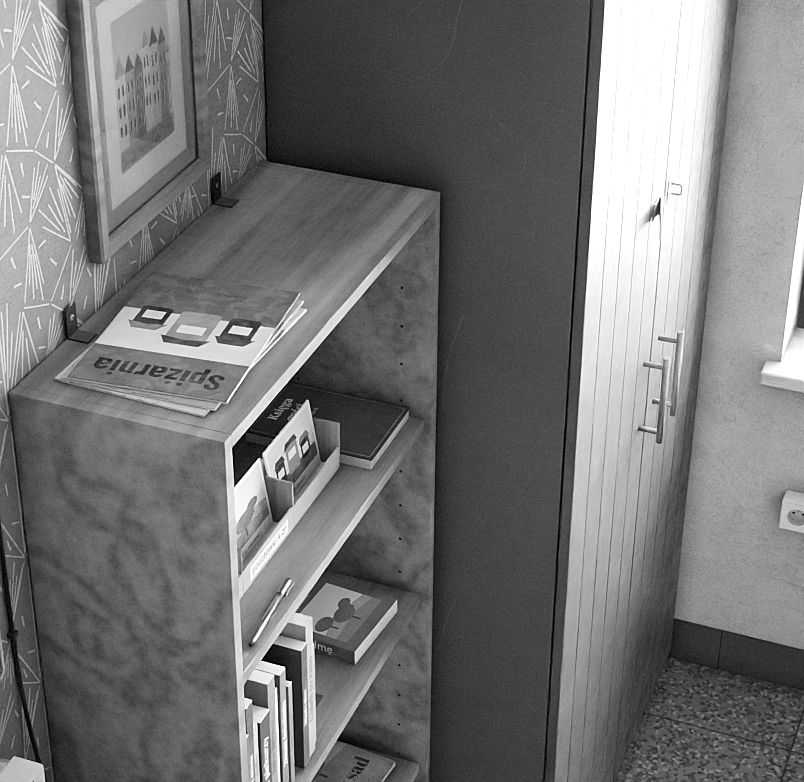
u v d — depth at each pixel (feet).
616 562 10.840
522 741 10.347
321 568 8.341
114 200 7.676
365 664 9.421
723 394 12.321
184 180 8.166
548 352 9.040
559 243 8.723
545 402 9.188
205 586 7.344
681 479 12.400
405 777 10.429
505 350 9.127
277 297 7.793
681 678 13.346
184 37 7.974
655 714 13.024
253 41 8.704
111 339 7.498
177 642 7.558
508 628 9.986
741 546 12.855
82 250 7.576
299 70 8.792
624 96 8.736
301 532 8.528
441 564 9.943
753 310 11.938
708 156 11.014
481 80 8.463
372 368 9.304
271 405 9.321
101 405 7.156
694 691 13.229
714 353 12.196
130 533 7.356
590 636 10.551
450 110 8.597
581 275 8.763
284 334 7.614
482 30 8.341
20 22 6.807
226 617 7.384
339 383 9.427
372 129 8.800
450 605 10.059
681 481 12.416
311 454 8.879
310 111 8.879
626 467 10.556
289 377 7.419
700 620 13.294
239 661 7.522
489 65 8.412
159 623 7.543
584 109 8.356
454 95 8.551
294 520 8.544
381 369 9.286
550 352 9.036
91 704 7.939
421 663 10.150
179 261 8.143
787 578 12.842
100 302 7.807
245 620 7.992
